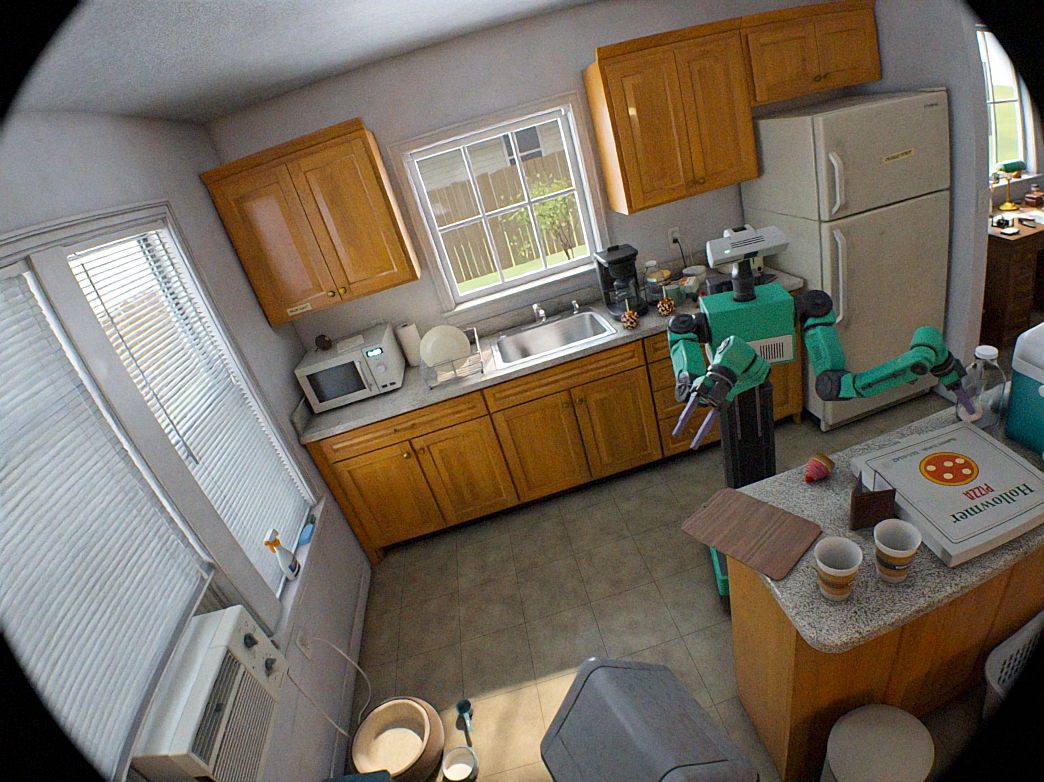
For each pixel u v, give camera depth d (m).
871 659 1.146
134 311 1.519
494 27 2.360
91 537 1.110
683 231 2.912
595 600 2.216
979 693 1.348
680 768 0.838
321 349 2.615
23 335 1.063
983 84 1.891
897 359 1.171
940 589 0.905
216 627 1.334
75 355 1.213
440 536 2.884
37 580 0.912
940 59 1.997
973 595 1.127
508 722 1.815
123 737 0.961
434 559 2.727
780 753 1.340
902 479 1.132
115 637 1.073
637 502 2.697
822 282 2.382
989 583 1.122
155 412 1.489
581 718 1.035
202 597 1.508
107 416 1.291
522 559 2.557
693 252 2.972
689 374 1.375
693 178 2.474
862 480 1.210
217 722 1.123
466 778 1.620
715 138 2.410
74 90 1.200
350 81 2.365
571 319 2.859
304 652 1.844
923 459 1.163
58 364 1.160
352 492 2.588
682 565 2.253
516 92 2.497
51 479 1.043
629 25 2.435
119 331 1.402
